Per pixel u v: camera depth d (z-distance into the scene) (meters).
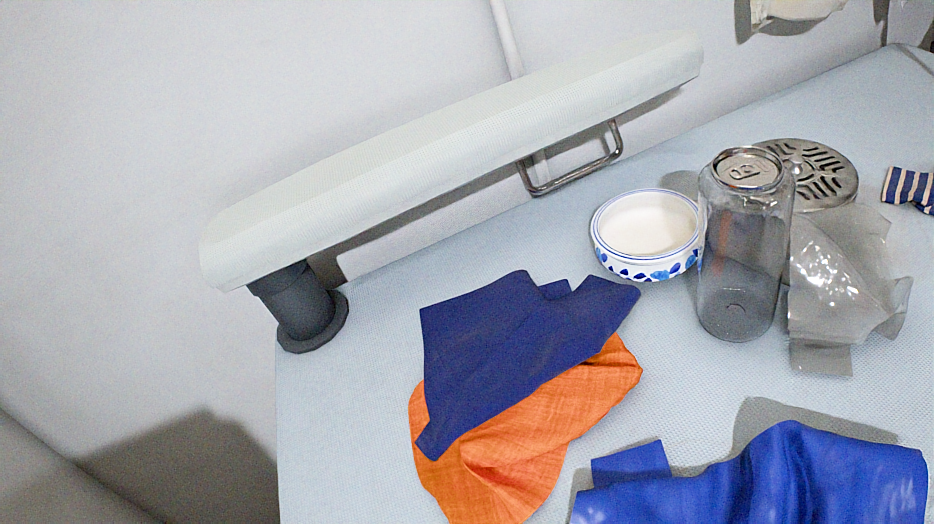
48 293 0.566
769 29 0.666
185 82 0.493
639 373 0.398
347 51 0.532
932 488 0.246
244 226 0.480
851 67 0.672
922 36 0.771
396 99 0.581
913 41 0.771
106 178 0.518
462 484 0.387
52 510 0.645
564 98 0.485
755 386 0.366
